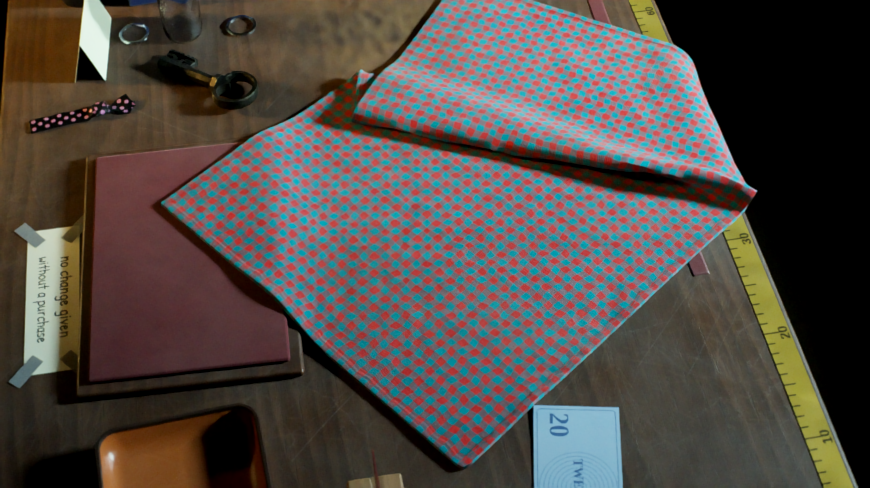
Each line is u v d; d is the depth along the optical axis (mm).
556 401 991
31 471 954
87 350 1013
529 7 1271
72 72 1224
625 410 986
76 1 1275
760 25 2628
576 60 1223
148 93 1205
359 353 1015
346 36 1253
